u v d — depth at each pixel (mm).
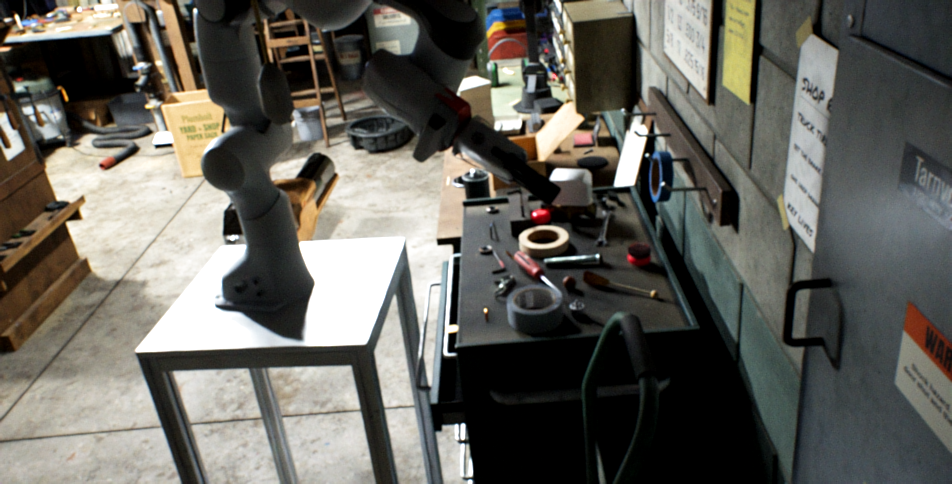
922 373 523
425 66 1224
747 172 1272
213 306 1678
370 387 1533
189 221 4620
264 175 1520
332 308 1616
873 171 563
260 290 1638
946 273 484
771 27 1098
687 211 1697
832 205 637
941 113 475
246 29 1425
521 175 1156
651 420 1009
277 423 2151
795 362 1133
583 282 1639
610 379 1482
